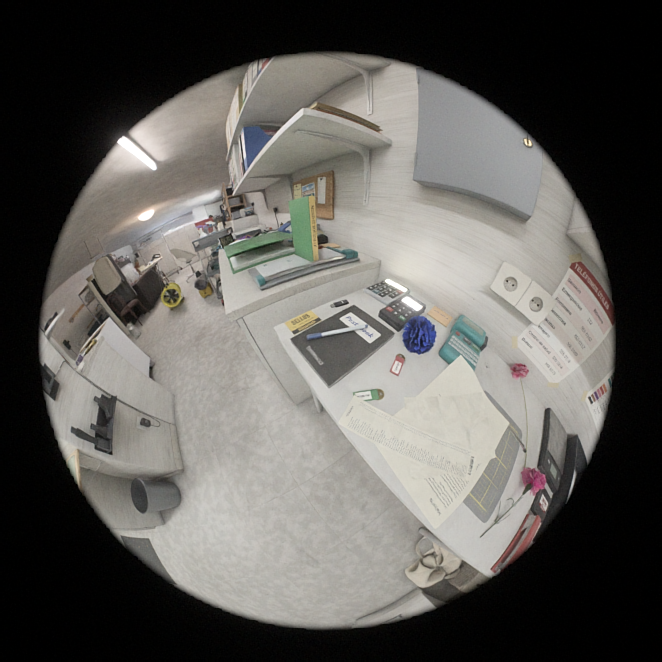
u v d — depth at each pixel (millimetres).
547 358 150
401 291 457
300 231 435
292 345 339
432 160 158
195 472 605
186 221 4234
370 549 361
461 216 233
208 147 544
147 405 603
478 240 232
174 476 534
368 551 352
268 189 956
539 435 117
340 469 724
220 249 899
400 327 346
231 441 803
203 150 553
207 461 680
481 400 219
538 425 134
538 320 151
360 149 268
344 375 283
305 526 484
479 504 92
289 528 468
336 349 315
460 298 356
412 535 380
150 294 2040
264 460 746
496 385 239
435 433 200
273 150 266
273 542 390
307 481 676
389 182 325
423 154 160
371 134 181
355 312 394
